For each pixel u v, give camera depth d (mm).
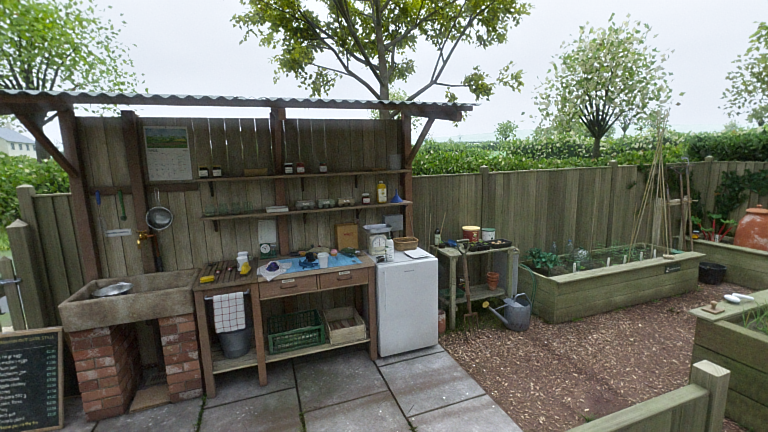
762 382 2087
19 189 2545
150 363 3037
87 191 2598
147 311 2353
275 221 3109
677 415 1162
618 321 3585
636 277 3867
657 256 4381
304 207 2963
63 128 2447
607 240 4726
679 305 3883
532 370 2817
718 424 1222
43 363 2329
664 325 3474
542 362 2905
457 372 2805
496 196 4024
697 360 2400
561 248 4480
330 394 2586
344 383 2707
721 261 4566
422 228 3751
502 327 3517
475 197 3926
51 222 2651
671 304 3938
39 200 2612
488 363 2914
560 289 3496
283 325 3097
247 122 2911
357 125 3231
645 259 4240
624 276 3796
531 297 3689
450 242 3731
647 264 3852
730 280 4493
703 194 5312
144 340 2893
